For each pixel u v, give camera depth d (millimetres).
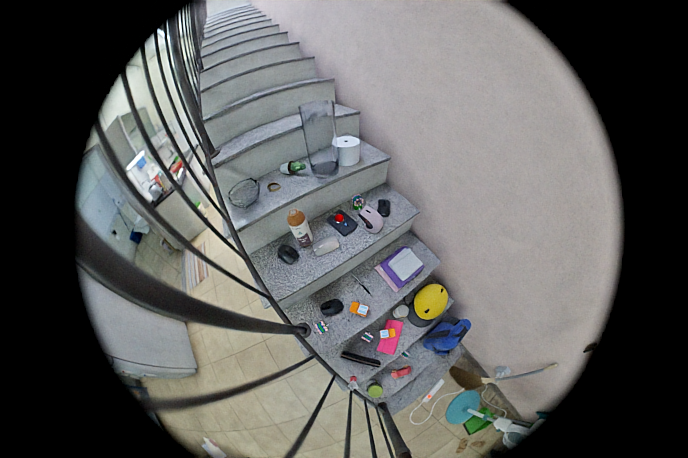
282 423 655
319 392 897
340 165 733
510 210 398
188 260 1599
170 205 1306
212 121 540
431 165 636
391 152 805
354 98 776
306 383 943
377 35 383
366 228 729
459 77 305
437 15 163
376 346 733
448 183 605
